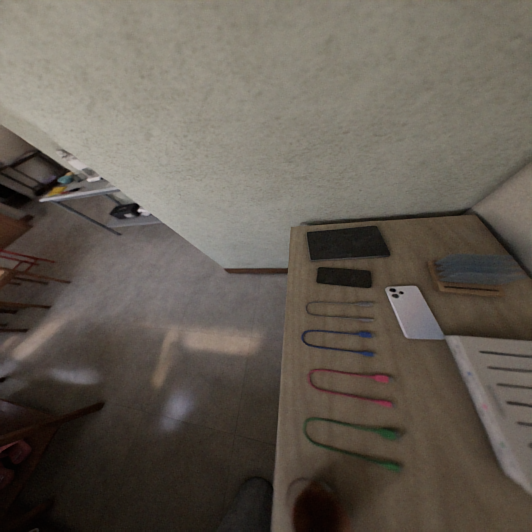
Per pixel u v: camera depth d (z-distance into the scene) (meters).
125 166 0.530
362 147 0.421
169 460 0.874
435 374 0.348
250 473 0.789
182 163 0.504
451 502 0.263
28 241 2.761
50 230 2.826
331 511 0.280
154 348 1.242
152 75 0.327
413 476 0.283
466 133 0.376
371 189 0.539
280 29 0.265
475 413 0.308
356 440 0.320
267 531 0.579
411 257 0.503
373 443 0.313
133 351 1.264
